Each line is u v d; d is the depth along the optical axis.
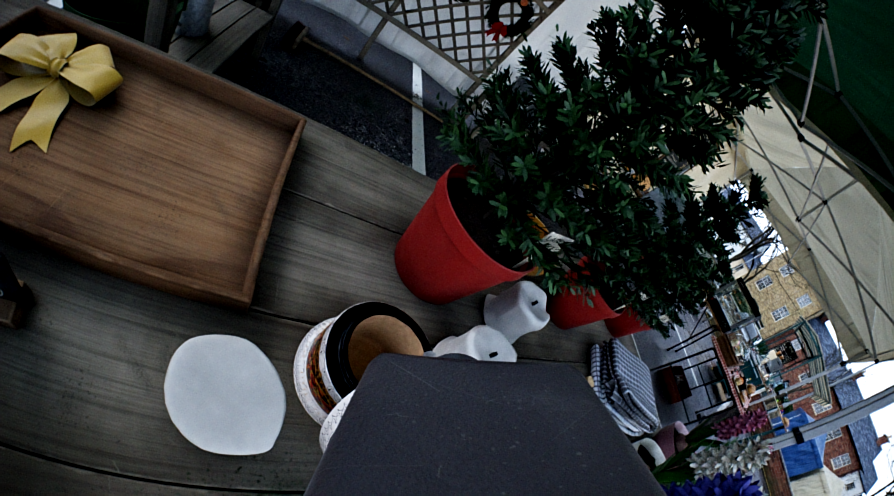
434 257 0.332
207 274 0.228
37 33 0.155
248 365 0.165
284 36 1.582
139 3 0.562
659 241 0.422
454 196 0.348
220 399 0.143
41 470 0.080
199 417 0.130
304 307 0.284
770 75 0.174
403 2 1.842
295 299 0.281
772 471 5.501
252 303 0.250
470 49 2.182
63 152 0.163
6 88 0.123
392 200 0.451
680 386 3.192
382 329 0.282
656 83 0.180
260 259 0.249
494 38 2.040
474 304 0.451
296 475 0.198
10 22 0.117
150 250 0.199
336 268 0.331
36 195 0.137
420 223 0.347
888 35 0.609
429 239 0.330
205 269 0.228
